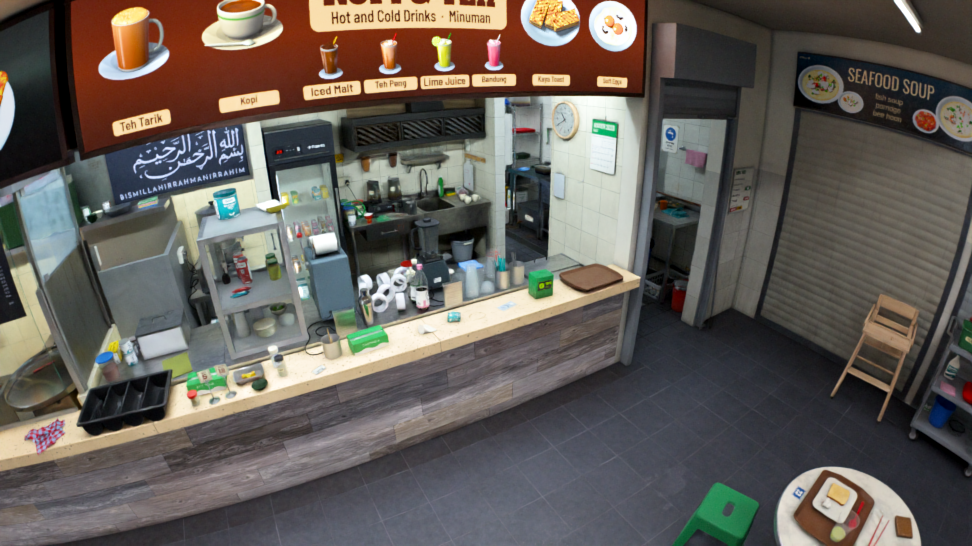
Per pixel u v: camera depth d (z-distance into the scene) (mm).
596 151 3197
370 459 2716
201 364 2194
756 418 2891
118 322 2509
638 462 2646
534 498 2447
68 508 1732
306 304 2818
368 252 4967
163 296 2634
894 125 2419
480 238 5242
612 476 2561
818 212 3288
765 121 3528
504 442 2871
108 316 2454
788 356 3539
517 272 2981
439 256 2985
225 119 1615
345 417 2500
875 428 2580
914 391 2668
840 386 3082
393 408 2650
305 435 2407
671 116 2758
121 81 1324
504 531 2246
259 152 3418
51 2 995
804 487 1499
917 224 2480
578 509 2357
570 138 3435
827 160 3091
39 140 1200
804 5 2005
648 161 2883
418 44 1893
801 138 3252
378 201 4543
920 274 2526
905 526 1154
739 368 3448
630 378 3431
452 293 2747
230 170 3353
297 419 2342
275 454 2350
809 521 1340
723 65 2689
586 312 3187
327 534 2198
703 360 3587
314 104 1781
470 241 4973
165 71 1409
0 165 1117
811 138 3169
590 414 3083
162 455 1984
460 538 2209
